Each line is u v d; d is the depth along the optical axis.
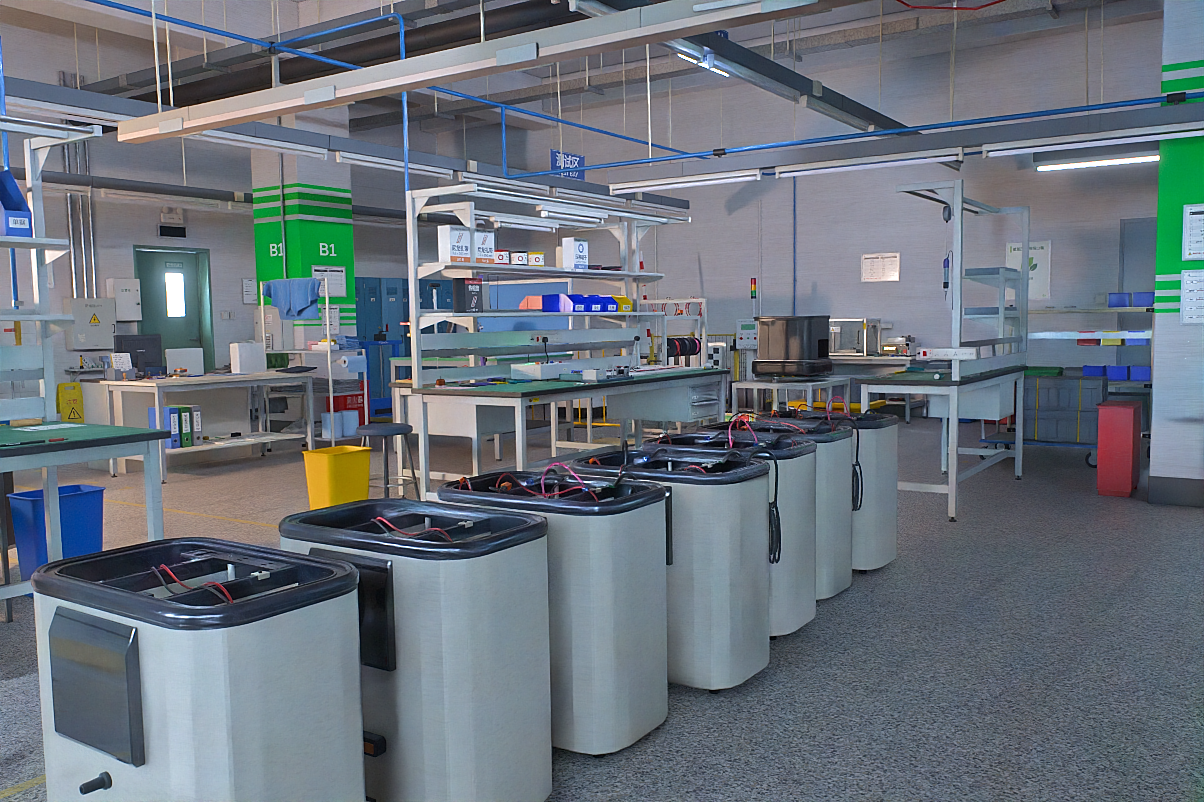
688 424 11.033
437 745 2.171
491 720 2.205
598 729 2.635
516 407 5.322
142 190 9.622
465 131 14.919
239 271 12.458
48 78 10.468
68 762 1.904
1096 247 10.357
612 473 3.213
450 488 2.894
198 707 1.679
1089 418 7.604
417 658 2.171
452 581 2.137
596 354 13.933
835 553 4.094
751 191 12.444
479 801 2.195
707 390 7.086
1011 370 6.631
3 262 10.164
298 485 7.367
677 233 13.070
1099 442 6.396
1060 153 8.517
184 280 12.055
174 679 1.686
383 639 2.188
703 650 3.085
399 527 2.522
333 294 10.621
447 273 6.314
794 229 12.136
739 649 3.116
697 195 12.864
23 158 10.289
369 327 13.636
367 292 13.584
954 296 5.558
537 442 9.744
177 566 2.036
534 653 2.327
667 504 3.078
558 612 2.647
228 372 8.869
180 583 1.962
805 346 8.666
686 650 3.112
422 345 5.699
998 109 10.775
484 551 2.163
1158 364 6.045
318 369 10.495
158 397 7.485
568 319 9.336
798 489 3.623
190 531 5.772
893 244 11.519
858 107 7.650
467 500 2.783
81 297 10.834
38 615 1.933
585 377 5.938
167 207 11.575
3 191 3.788
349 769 1.898
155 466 3.591
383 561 2.192
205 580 2.087
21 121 3.443
